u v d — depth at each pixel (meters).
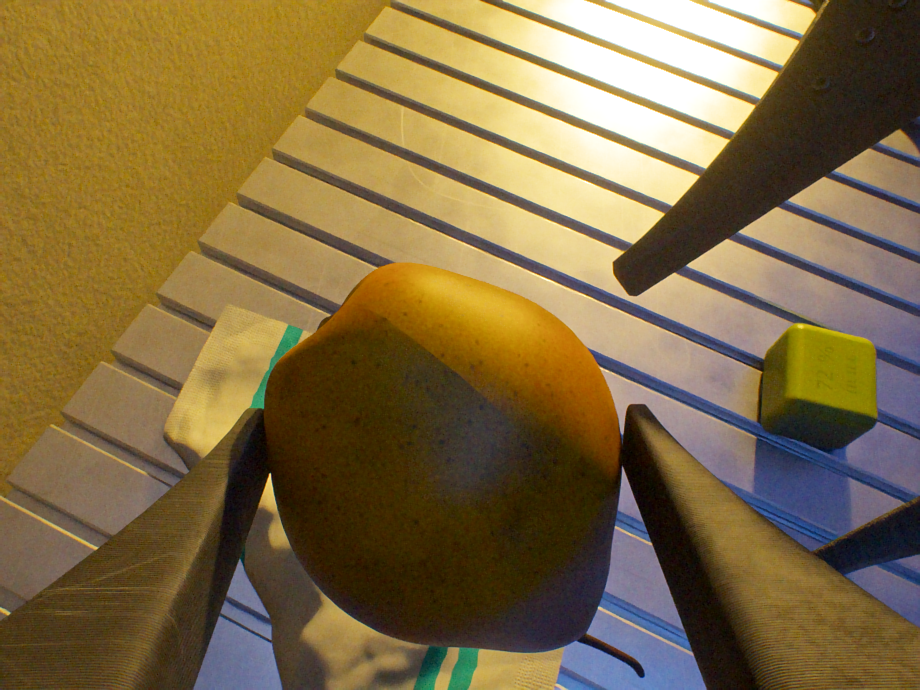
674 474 0.117
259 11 0.756
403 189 0.587
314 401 0.118
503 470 0.115
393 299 0.122
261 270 0.545
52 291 0.658
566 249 0.572
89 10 0.561
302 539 0.123
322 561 0.121
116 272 0.729
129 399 0.492
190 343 0.513
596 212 0.590
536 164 0.609
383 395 0.115
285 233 0.560
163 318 0.520
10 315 0.624
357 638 0.411
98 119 0.618
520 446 0.116
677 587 0.109
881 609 0.091
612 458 0.129
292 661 0.408
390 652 0.419
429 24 0.675
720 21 0.705
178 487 0.114
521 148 0.620
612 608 0.464
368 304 0.122
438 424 0.114
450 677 0.427
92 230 0.671
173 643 0.091
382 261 0.559
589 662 0.438
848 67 0.146
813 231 0.597
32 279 0.629
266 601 0.426
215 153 0.795
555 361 0.125
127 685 0.081
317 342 0.122
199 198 0.804
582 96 0.647
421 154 0.605
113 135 0.642
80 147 0.614
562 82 0.653
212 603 0.106
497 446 0.115
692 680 0.437
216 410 0.486
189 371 0.504
